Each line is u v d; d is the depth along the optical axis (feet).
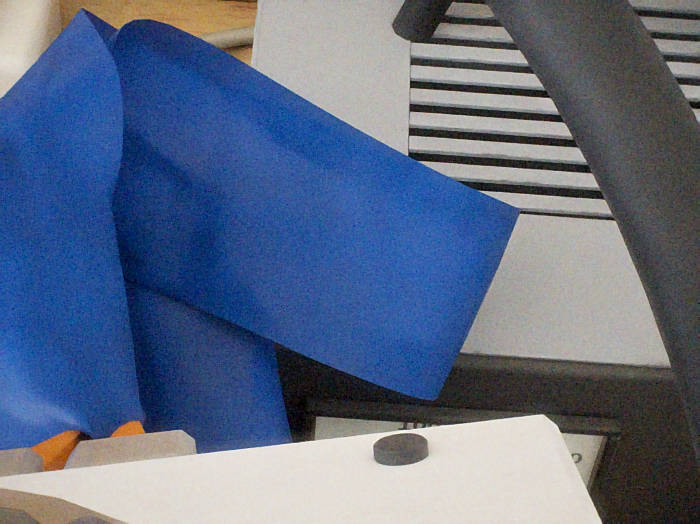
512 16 0.223
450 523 0.534
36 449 0.763
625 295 1.256
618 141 0.219
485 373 1.212
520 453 0.592
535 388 1.224
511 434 0.613
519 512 0.536
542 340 1.226
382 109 1.359
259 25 1.410
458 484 0.568
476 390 1.229
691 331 0.222
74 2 2.051
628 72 0.218
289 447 0.628
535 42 0.222
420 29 1.400
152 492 0.596
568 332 1.232
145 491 0.598
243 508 0.569
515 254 1.274
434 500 0.556
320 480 0.588
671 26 1.440
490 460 0.588
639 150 0.219
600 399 1.232
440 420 1.239
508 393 1.231
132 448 0.671
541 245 1.281
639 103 0.218
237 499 0.579
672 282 0.221
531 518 0.530
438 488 0.566
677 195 0.218
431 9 1.382
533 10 0.220
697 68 1.410
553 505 0.539
